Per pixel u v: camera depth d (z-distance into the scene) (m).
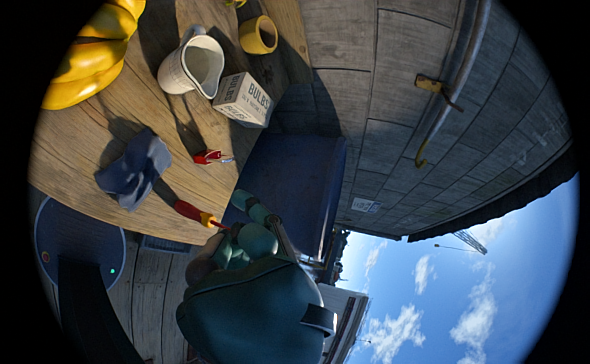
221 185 0.320
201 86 0.141
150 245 0.695
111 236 0.345
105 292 0.192
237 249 0.104
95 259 0.242
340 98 0.554
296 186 0.476
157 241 0.773
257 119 0.290
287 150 0.528
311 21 0.287
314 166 0.477
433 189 0.891
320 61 0.422
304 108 0.663
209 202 0.294
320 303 0.079
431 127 0.447
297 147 0.525
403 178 0.922
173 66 0.100
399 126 0.573
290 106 0.672
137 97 0.107
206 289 0.051
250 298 0.056
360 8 0.211
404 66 0.332
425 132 0.534
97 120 0.063
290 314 0.060
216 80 0.147
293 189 0.477
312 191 0.461
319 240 0.472
